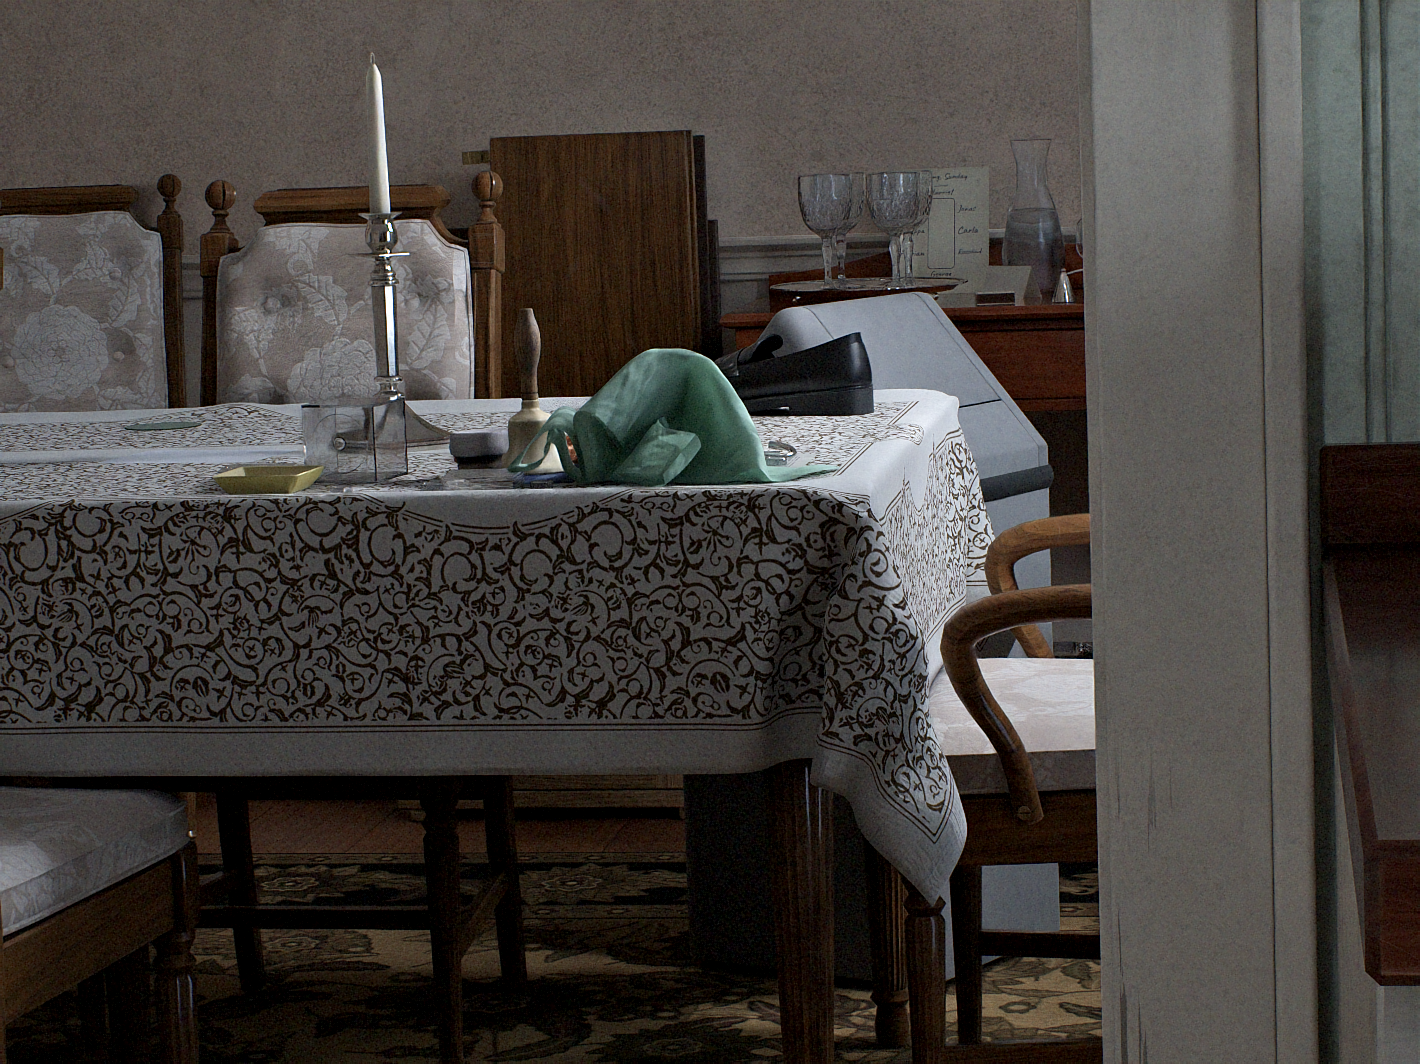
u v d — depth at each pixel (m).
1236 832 1.555
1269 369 1.519
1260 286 1.525
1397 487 1.525
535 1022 4.341
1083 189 1.546
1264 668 1.545
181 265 5.766
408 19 5.730
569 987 4.507
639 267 5.470
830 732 3.197
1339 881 1.486
